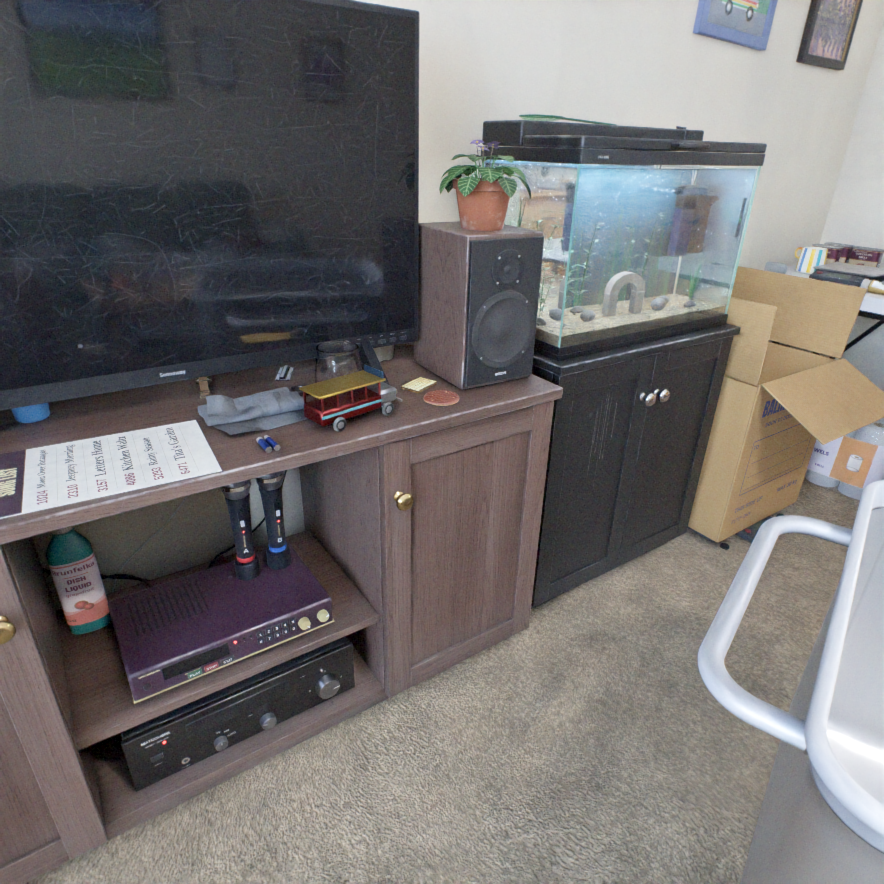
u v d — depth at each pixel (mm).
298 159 995
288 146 979
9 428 987
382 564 1161
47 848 963
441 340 1208
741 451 1748
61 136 814
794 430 1889
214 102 898
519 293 1148
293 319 1095
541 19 1413
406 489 1102
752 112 1956
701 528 1924
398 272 1178
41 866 970
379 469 1075
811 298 1944
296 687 1198
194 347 1016
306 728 1223
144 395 1127
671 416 1613
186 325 995
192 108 886
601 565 1687
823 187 2358
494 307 1132
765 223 2231
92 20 787
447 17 1288
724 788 1206
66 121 811
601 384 1383
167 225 925
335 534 1341
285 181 997
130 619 1102
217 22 863
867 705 1073
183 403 1098
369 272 1144
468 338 1131
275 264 1039
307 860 1066
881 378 2431
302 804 1156
